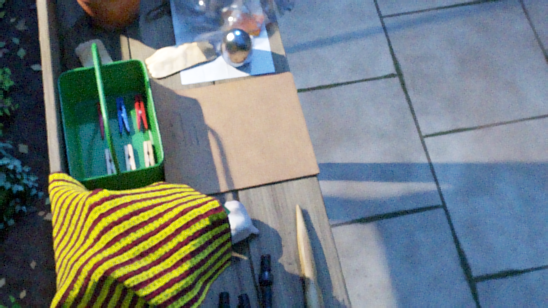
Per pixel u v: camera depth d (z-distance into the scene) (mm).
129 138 1524
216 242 1214
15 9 2707
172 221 1203
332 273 1398
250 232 1408
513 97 2599
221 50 1578
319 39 2711
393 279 2298
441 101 2592
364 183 2448
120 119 1532
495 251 2340
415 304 2263
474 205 2412
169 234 1198
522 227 2377
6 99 2480
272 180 1480
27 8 2709
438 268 2315
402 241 2355
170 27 1657
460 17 2757
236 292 1381
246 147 1514
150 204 1225
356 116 2564
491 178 2456
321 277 1394
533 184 2447
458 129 2539
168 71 1596
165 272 1182
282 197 1469
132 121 1542
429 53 2684
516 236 2363
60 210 1285
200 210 1207
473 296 2273
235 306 1369
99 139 1523
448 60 2670
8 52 2621
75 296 1211
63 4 1686
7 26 2672
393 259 2328
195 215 1202
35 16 2693
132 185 1443
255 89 1578
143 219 1210
